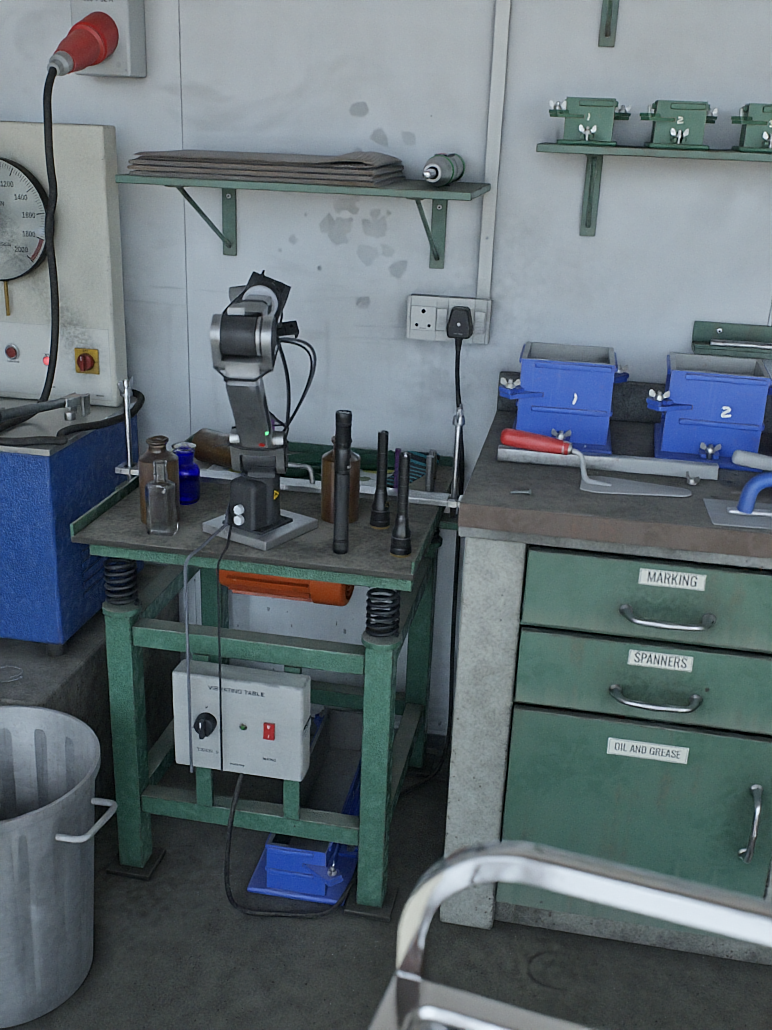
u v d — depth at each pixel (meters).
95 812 2.204
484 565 1.742
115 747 2.013
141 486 1.877
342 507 1.771
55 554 2.004
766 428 2.129
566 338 2.173
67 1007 1.786
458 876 0.914
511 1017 0.926
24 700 1.935
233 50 2.109
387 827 1.982
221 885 2.082
